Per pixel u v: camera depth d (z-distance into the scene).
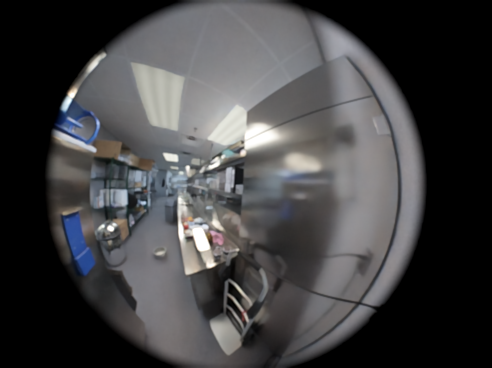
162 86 0.507
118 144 0.870
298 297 0.192
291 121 0.320
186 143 1.931
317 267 0.189
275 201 0.385
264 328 0.222
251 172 0.527
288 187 0.339
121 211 1.190
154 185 5.987
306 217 0.266
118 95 0.362
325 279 0.151
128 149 1.220
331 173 0.208
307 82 0.219
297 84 0.260
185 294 0.628
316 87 0.196
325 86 0.167
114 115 0.578
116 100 0.400
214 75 0.506
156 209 3.477
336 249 0.160
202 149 2.435
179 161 3.865
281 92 0.341
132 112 0.689
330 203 0.205
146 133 1.304
